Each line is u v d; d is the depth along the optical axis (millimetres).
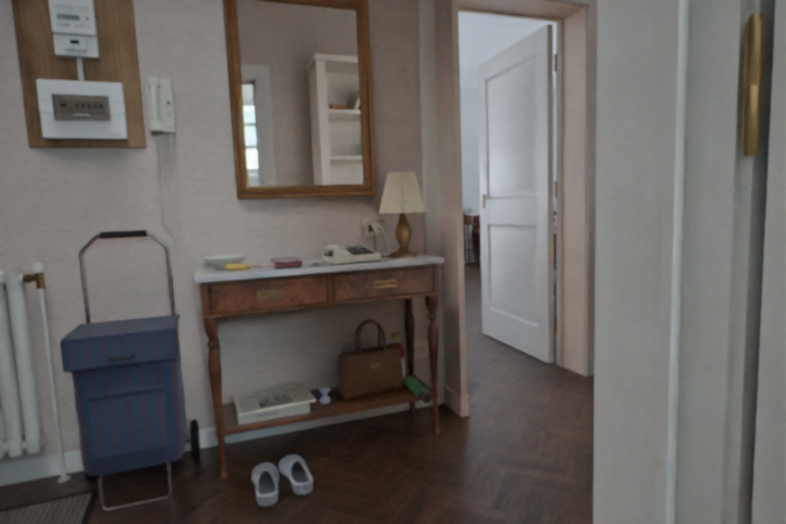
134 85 1974
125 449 1742
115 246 2014
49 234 1931
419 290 2130
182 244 2100
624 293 513
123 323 1863
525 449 2076
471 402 2594
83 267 1883
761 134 387
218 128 2107
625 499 533
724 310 413
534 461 1976
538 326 3228
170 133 2029
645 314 490
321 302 1986
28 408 1885
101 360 1684
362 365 2170
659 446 471
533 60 3093
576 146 2842
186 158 2075
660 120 457
